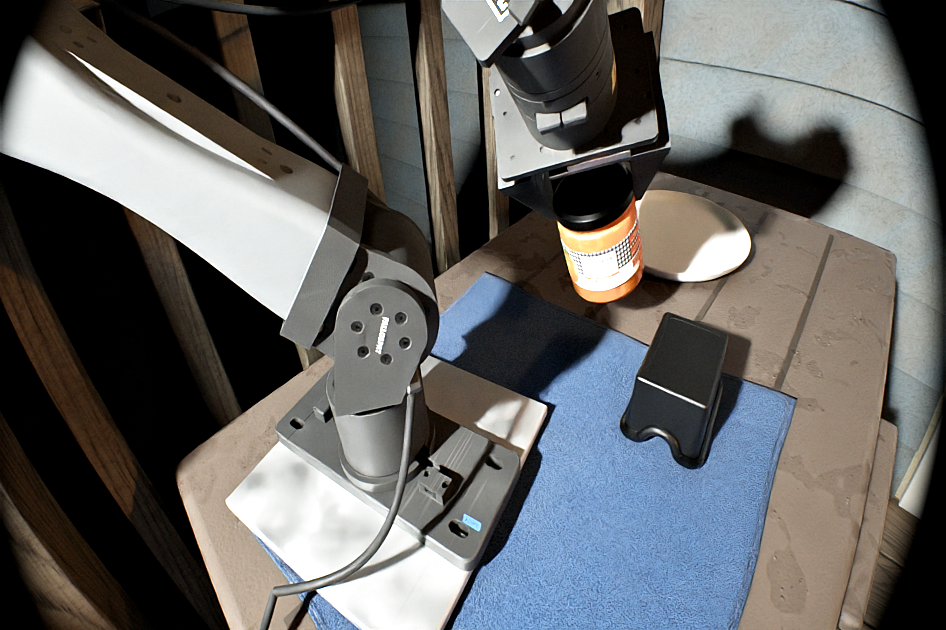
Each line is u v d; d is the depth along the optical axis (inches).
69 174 6.74
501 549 10.75
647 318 16.51
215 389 18.67
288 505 11.78
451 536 10.31
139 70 7.37
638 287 17.97
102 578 16.64
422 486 11.09
